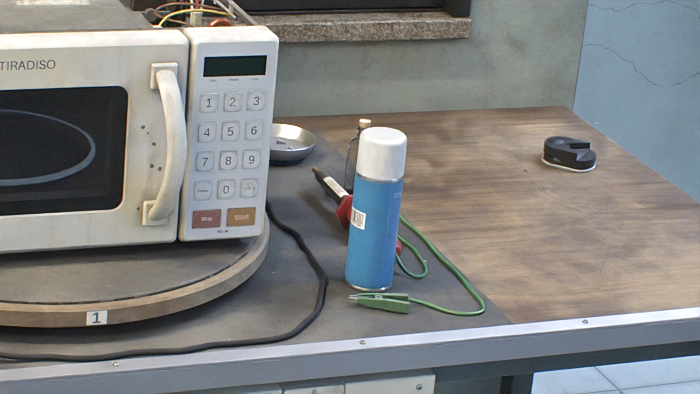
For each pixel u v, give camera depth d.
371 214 2.166
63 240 2.071
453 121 2.825
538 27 2.878
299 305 2.152
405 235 2.378
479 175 2.618
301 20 2.717
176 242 2.172
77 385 1.946
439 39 2.821
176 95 2.027
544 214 2.503
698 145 4.621
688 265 2.385
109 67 2.014
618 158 2.741
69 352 1.985
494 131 2.800
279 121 2.749
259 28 2.097
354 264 2.197
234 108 2.087
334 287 2.209
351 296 2.163
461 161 2.664
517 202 2.535
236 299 2.151
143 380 1.973
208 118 2.081
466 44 2.842
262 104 2.098
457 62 2.848
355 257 2.193
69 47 1.988
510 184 2.597
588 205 2.550
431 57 2.827
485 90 2.885
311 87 2.770
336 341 2.073
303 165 2.577
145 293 2.035
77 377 1.943
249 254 2.170
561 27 2.894
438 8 2.848
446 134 2.766
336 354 2.053
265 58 2.078
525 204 2.531
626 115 4.504
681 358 4.223
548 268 2.333
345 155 2.642
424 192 2.537
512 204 2.526
